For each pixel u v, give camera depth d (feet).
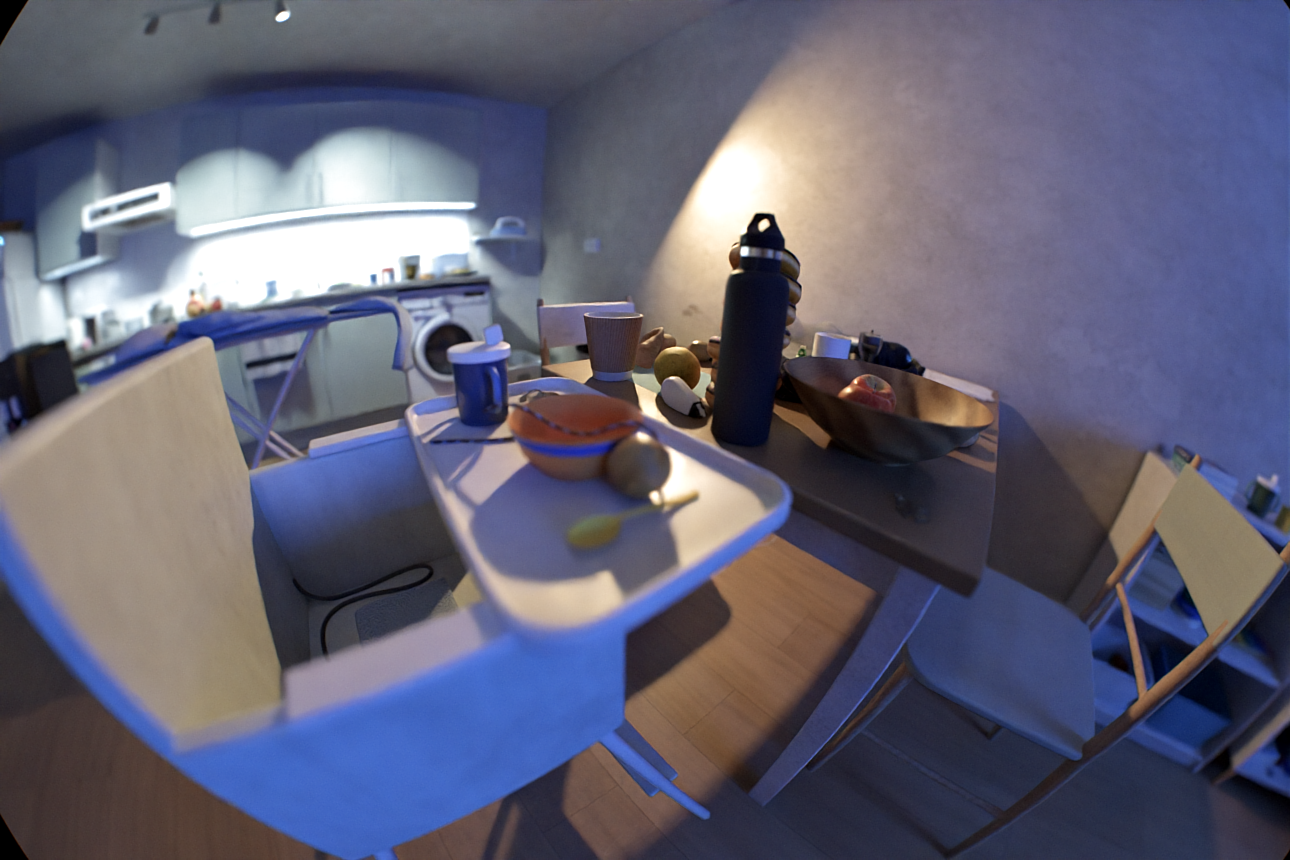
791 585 3.905
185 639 0.335
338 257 6.039
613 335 1.997
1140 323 1.711
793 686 2.739
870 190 3.506
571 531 0.814
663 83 5.159
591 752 2.180
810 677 2.811
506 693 0.622
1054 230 2.169
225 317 1.909
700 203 5.382
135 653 0.192
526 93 6.950
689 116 5.017
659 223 6.133
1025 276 2.536
